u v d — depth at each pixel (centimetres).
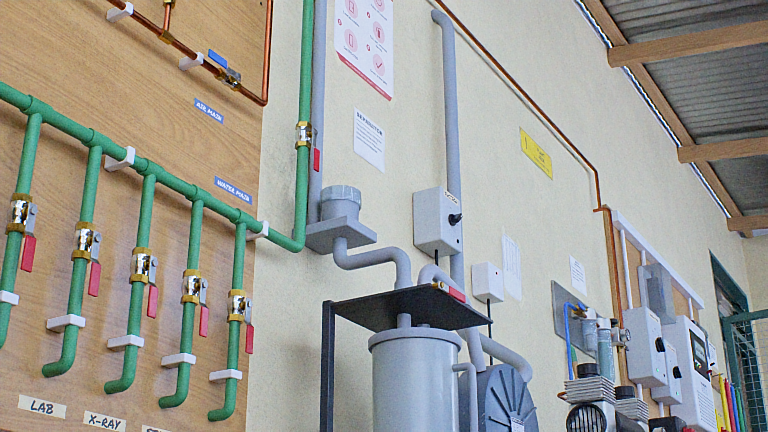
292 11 230.7
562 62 417.5
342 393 213.5
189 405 168.8
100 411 151.1
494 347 250.1
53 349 145.8
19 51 152.7
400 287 194.1
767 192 652.9
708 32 463.5
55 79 158.2
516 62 364.5
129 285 162.6
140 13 180.4
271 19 210.2
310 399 202.5
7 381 137.4
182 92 186.1
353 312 196.7
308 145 210.5
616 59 485.8
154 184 165.7
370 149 249.1
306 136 210.6
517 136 347.5
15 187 146.2
